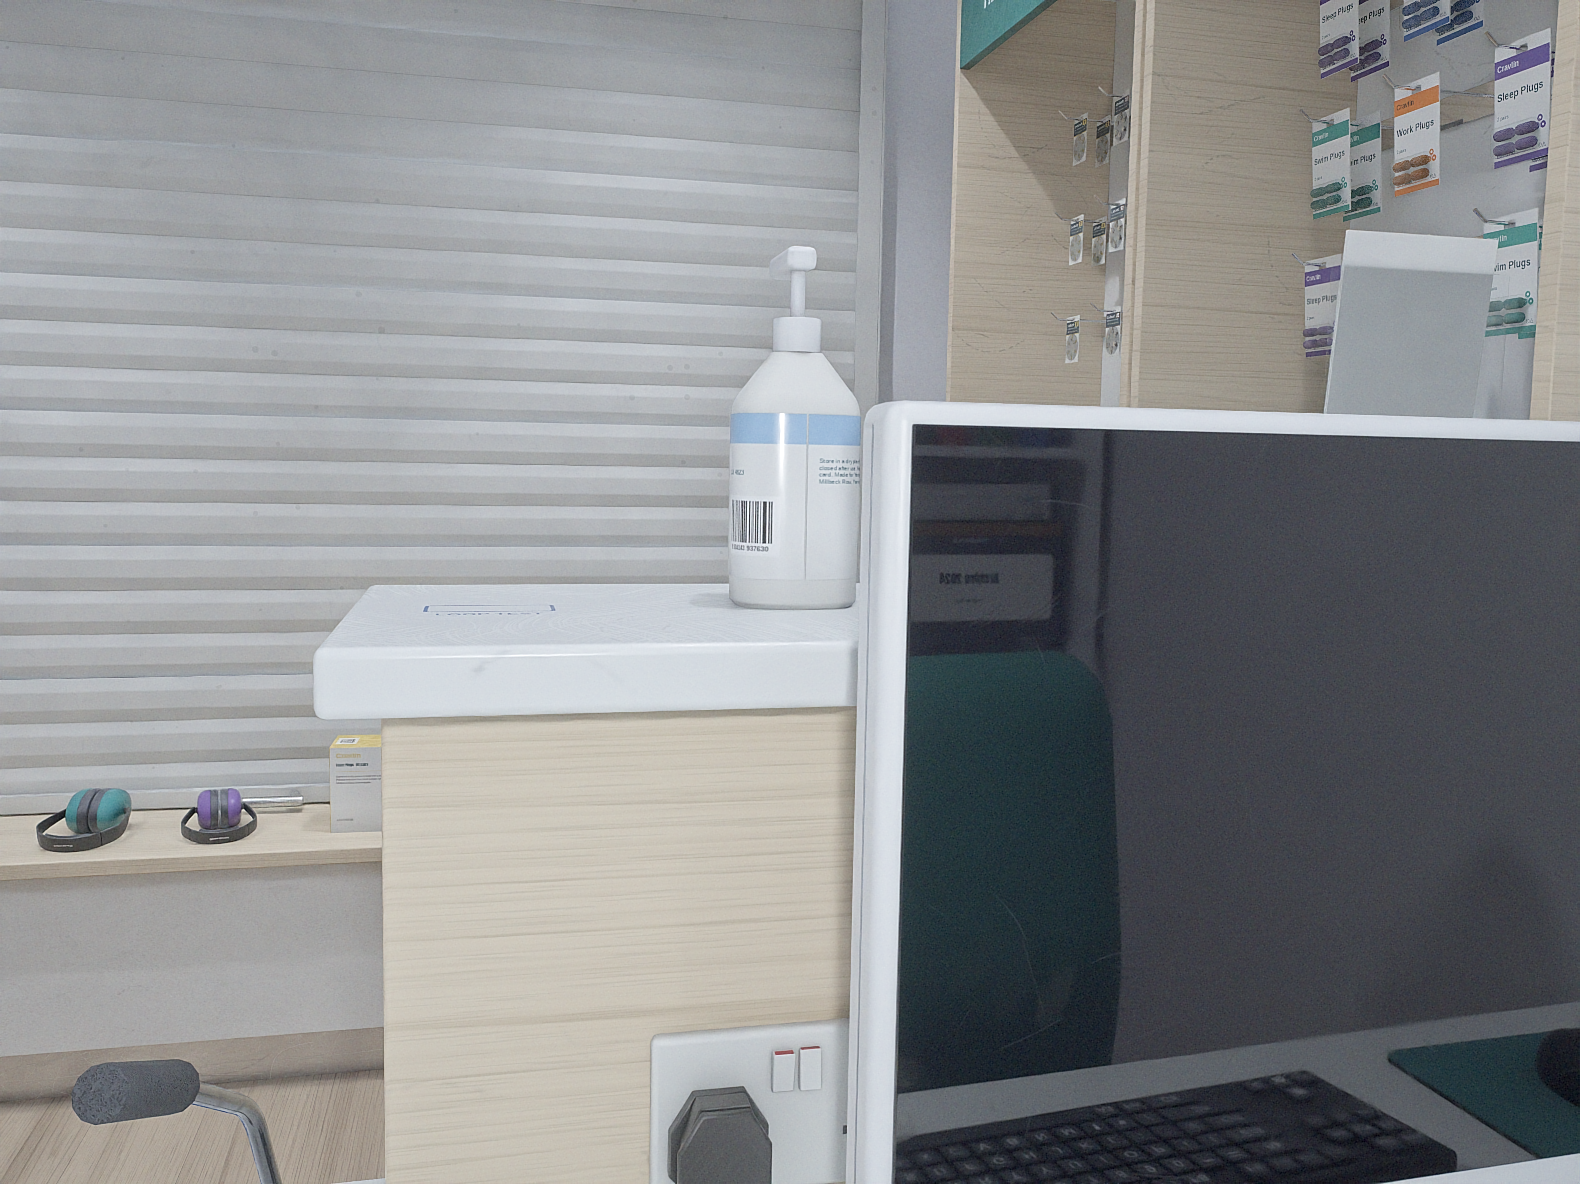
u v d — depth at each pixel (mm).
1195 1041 493
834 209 2793
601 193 2679
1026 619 458
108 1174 2084
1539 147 1356
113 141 2471
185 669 2558
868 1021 466
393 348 2606
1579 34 1055
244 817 2510
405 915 620
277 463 2572
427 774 616
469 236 2627
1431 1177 530
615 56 2671
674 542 2766
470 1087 635
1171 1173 495
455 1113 634
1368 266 742
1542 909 531
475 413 2656
